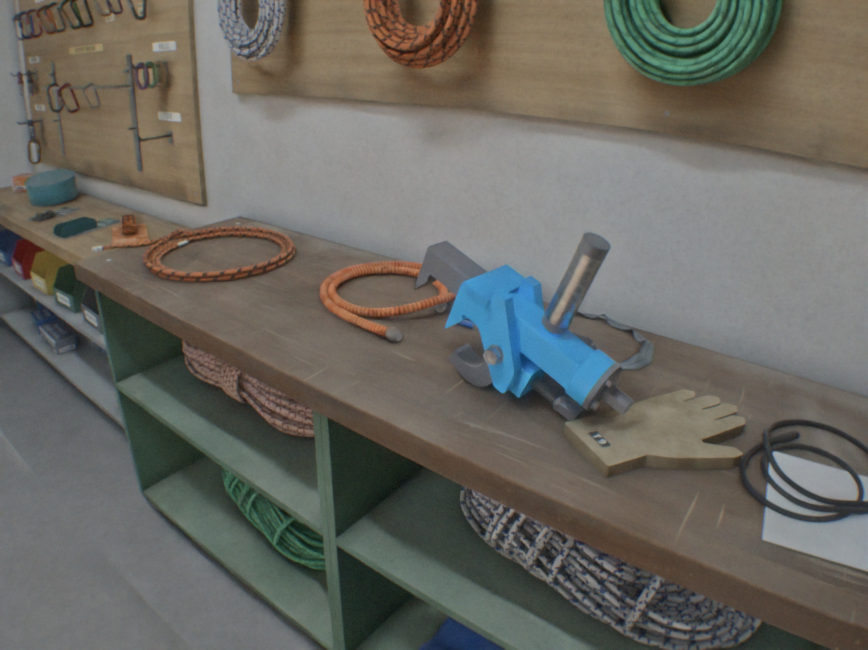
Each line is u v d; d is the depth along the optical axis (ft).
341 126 4.201
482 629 2.582
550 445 2.247
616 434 2.218
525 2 3.037
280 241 4.383
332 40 3.927
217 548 4.332
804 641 2.402
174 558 4.626
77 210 6.364
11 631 3.762
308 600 3.939
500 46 3.211
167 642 3.879
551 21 2.987
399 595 3.878
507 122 3.405
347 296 3.539
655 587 2.454
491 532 3.003
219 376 4.266
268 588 4.015
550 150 3.297
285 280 3.755
